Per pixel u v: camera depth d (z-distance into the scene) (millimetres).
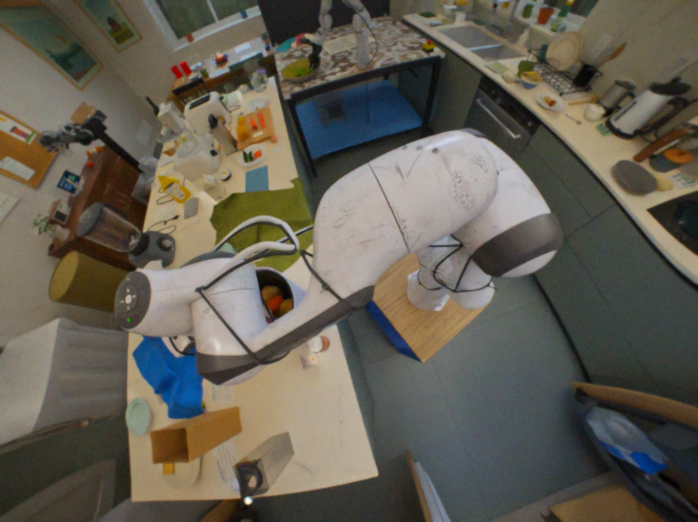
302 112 2445
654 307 706
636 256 744
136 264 880
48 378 873
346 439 597
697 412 590
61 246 1404
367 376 1446
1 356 988
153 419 689
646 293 728
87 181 1733
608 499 834
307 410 647
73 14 1915
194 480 571
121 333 1448
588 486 911
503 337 1397
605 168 818
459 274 422
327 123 2259
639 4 786
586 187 908
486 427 1196
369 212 181
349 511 1113
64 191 1663
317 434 614
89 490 1165
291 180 1060
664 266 649
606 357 971
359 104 2339
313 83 1458
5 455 1523
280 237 929
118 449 1416
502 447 1128
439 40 1511
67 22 1901
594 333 1037
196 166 1113
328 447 594
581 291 1085
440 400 1312
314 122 2321
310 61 1464
